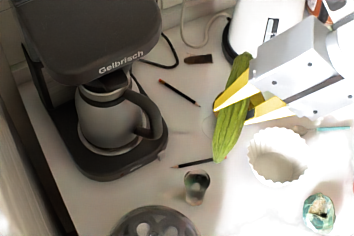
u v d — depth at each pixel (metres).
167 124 1.027
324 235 0.901
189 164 0.972
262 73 0.574
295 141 0.958
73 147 0.956
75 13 0.733
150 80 1.086
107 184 0.955
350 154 0.992
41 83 0.917
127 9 0.738
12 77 1.078
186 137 1.011
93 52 0.693
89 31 0.714
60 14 0.732
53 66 0.682
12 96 1.126
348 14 0.501
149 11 0.735
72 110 1.001
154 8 0.739
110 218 0.919
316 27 0.542
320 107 0.601
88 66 0.683
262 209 0.930
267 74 0.567
